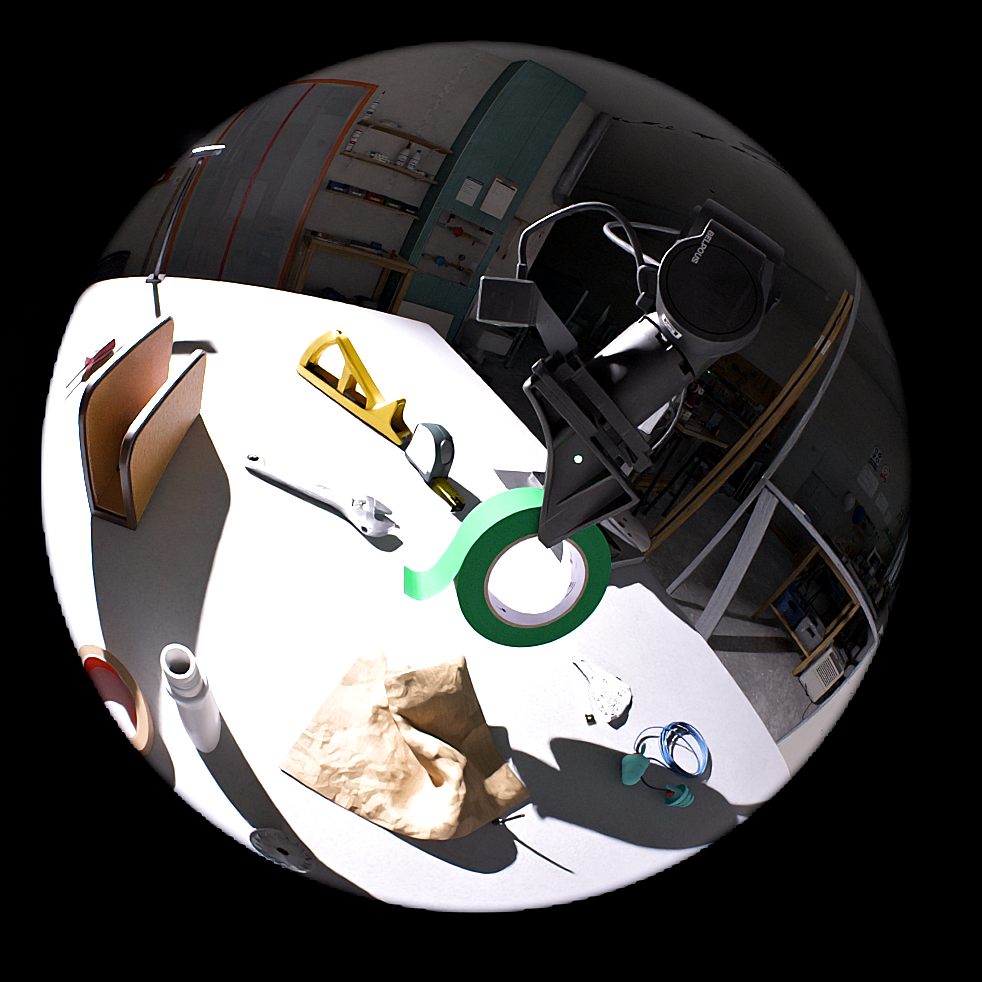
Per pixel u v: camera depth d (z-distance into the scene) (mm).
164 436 344
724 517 3920
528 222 3103
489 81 1966
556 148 2646
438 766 248
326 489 475
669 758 343
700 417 3501
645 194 4276
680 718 413
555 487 270
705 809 287
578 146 2683
